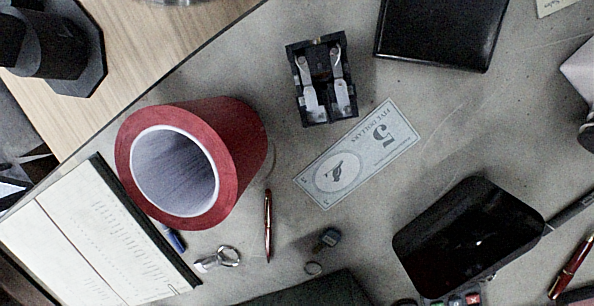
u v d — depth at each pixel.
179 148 0.212
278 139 0.241
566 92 0.194
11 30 0.277
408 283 0.292
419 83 0.207
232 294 0.335
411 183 0.242
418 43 0.185
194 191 0.197
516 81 0.196
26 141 1.186
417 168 0.236
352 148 0.235
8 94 1.093
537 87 0.196
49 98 0.416
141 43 0.362
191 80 0.229
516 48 0.187
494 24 0.173
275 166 0.252
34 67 0.310
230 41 0.212
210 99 0.191
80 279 0.354
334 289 0.266
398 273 0.288
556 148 0.212
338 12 0.195
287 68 0.216
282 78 0.220
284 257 0.296
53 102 0.419
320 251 0.287
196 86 0.231
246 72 0.221
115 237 0.301
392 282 0.294
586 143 0.180
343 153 0.237
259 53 0.214
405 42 0.186
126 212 0.282
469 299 0.248
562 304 0.267
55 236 0.323
